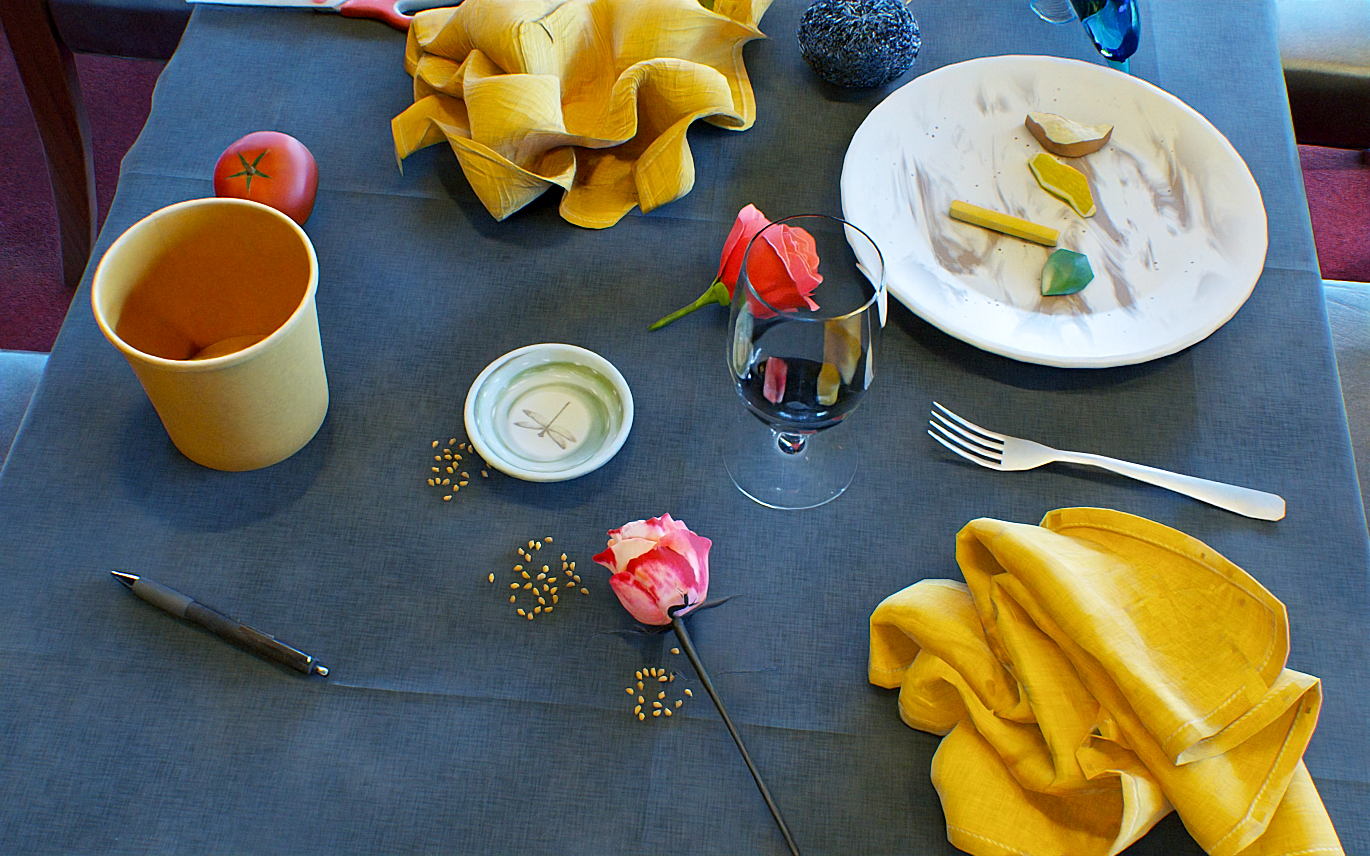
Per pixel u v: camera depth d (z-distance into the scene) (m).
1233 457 0.919
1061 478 0.908
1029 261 0.990
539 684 0.827
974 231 1.004
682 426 0.925
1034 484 0.906
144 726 0.810
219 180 0.972
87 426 0.918
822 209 1.027
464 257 0.998
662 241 1.009
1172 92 1.097
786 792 0.795
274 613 0.849
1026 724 0.790
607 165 1.043
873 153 1.030
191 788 0.791
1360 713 0.825
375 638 0.841
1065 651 0.789
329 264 0.993
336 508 0.888
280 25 1.122
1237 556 0.880
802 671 0.834
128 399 0.930
